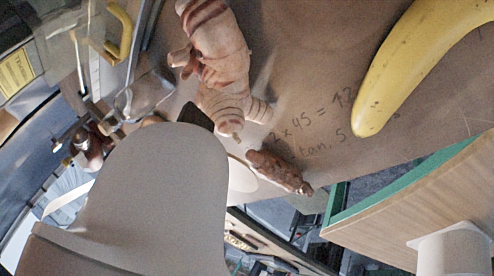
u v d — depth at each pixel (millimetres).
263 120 182
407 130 139
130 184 50
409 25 73
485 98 80
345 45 121
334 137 184
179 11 108
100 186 54
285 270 1051
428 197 180
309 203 1491
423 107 118
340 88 146
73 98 460
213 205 57
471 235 158
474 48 68
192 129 70
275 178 224
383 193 252
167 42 186
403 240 264
